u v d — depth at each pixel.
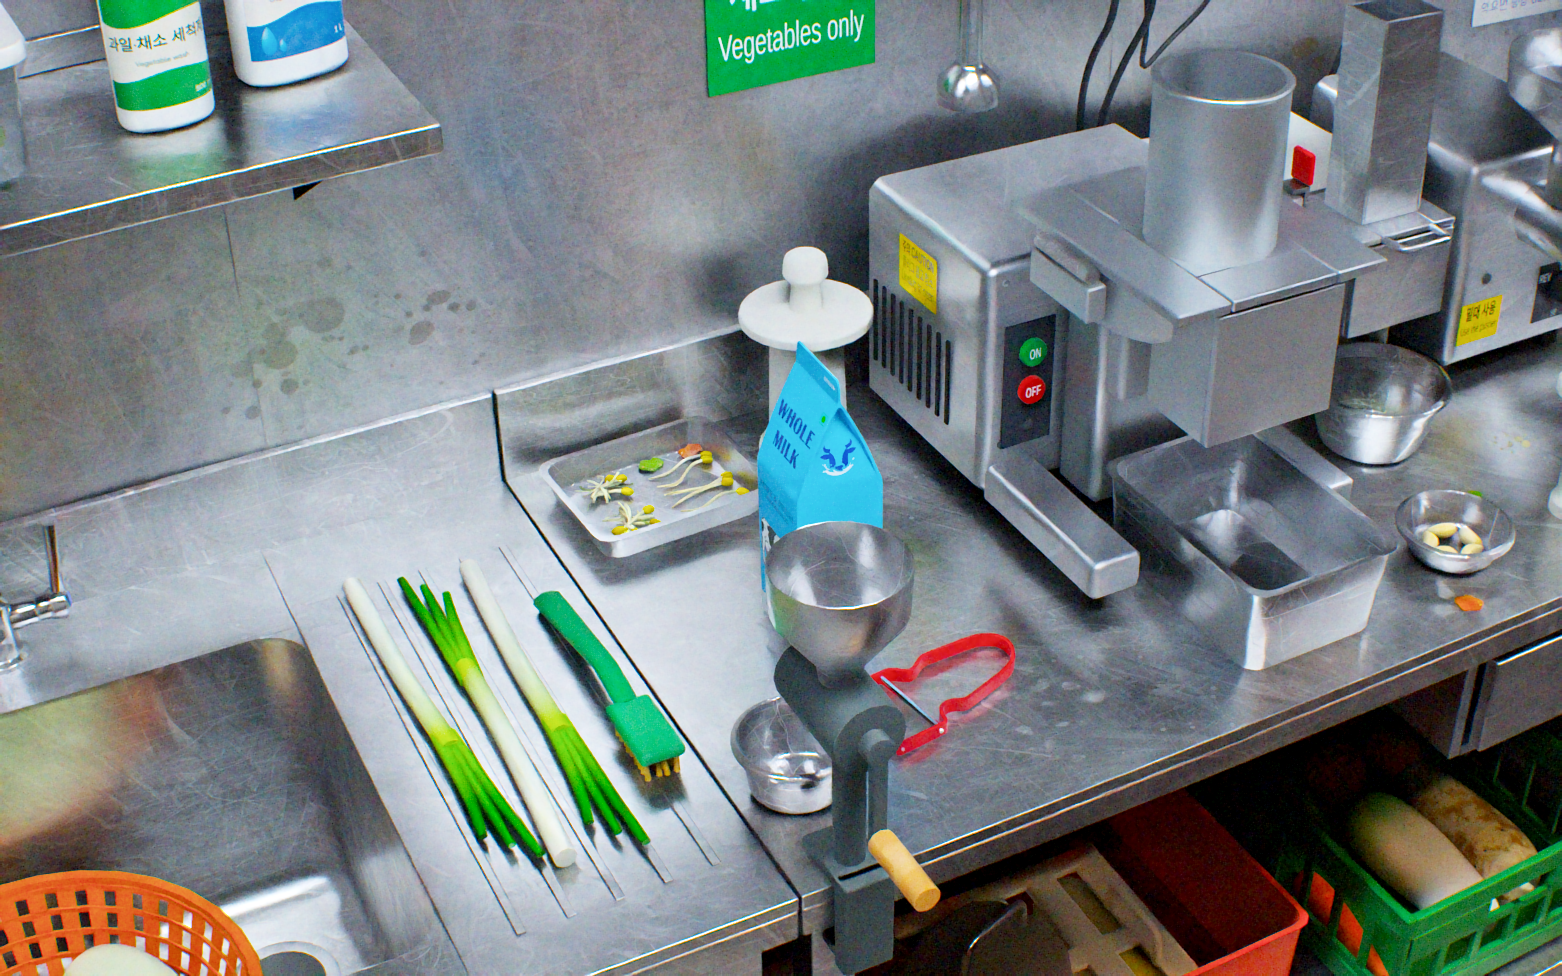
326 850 1.910
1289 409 1.696
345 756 1.710
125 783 1.781
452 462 1.941
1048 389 1.864
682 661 1.734
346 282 1.809
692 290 1.987
